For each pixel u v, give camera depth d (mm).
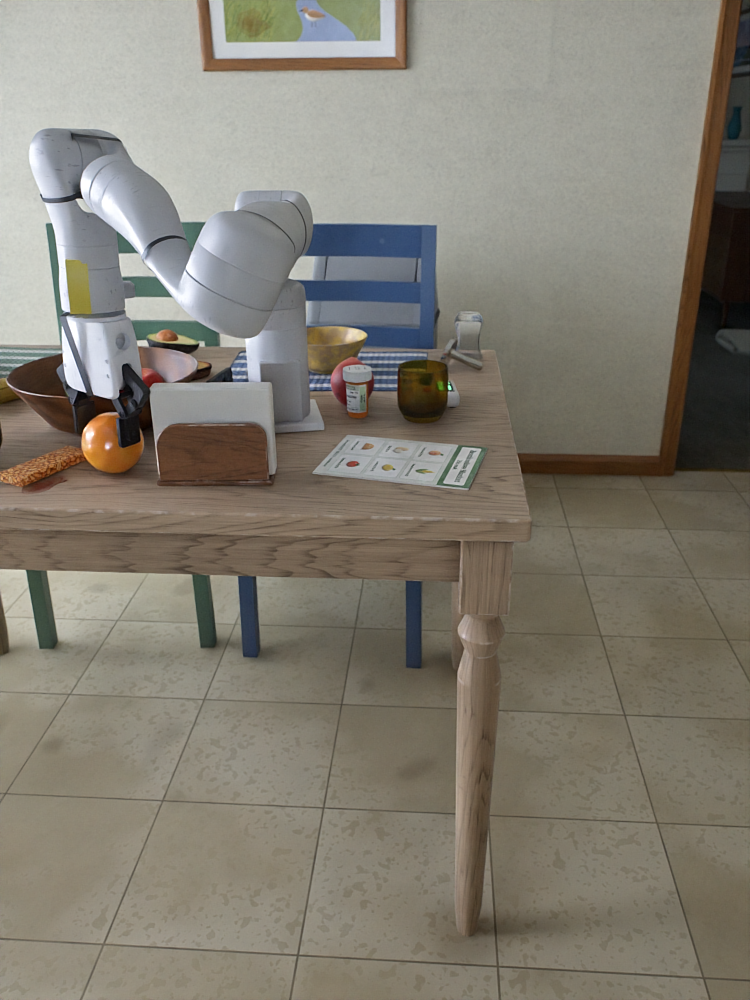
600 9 2468
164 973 1283
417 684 1930
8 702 1879
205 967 1291
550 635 2108
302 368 1276
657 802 1595
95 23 2569
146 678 1956
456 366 1615
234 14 2527
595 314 2824
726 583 2337
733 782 1642
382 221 2748
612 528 2651
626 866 1460
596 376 2909
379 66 2549
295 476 1127
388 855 1485
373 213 2740
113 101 2654
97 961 1301
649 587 2319
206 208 2768
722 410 3697
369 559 1081
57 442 1249
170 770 1681
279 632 2127
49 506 1044
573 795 1613
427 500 1054
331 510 1029
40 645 2063
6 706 1866
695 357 4501
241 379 1535
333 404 1407
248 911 1382
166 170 2728
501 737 1764
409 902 1396
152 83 2626
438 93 2585
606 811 1576
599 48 2508
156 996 1249
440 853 1488
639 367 2887
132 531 1041
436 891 1415
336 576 1094
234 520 1026
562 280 2787
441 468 1142
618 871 1451
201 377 1545
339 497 1064
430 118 2615
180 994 1252
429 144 2645
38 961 1302
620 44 2500
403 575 1087
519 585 2333
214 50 2570
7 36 2599
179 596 2289
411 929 1350
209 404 1069
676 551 2509
